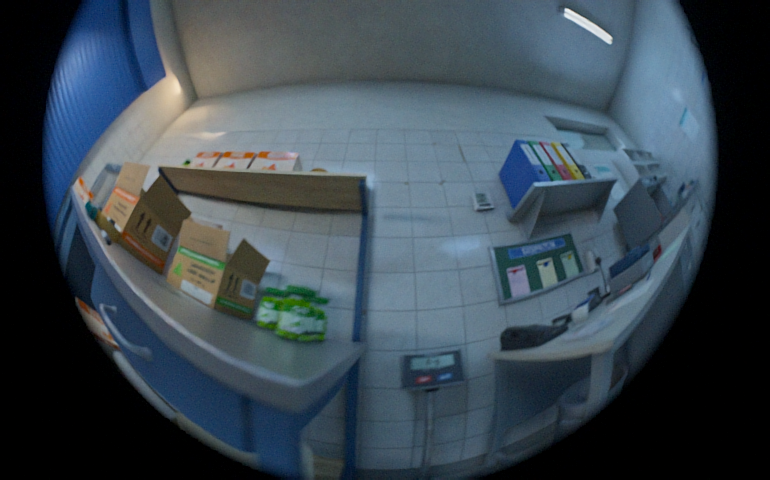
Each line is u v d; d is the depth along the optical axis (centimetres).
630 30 104.2
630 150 114.5
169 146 151.2
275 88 229.3
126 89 99.1
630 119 161.2
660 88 79.3
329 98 199.8
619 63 152.9
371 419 31.5
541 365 34.9
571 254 73.8
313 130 158.9
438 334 60.1
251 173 86.5
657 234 33.5
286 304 36.0
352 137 151.3
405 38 195.6
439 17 176.9
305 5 169.1
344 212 105.0
